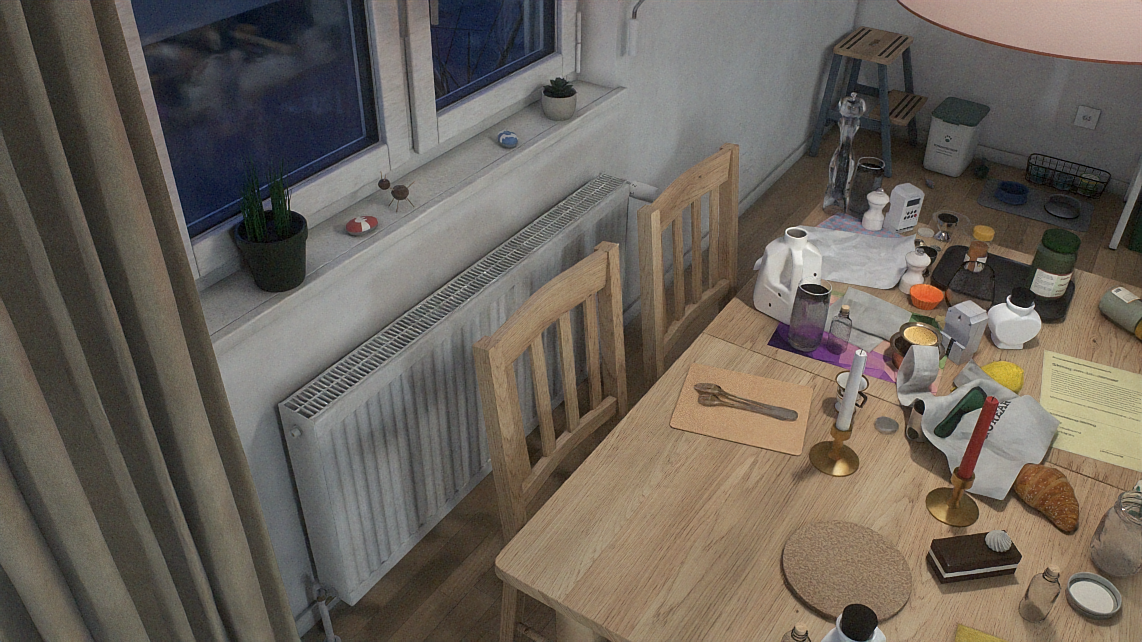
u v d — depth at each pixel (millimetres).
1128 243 3609
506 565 1366
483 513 2429
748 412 1645
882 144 3981
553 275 2303
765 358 1777
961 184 3995
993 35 1086
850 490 1496
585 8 2443
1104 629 1278
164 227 1215
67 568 1271
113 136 1029
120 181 1059
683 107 2943
